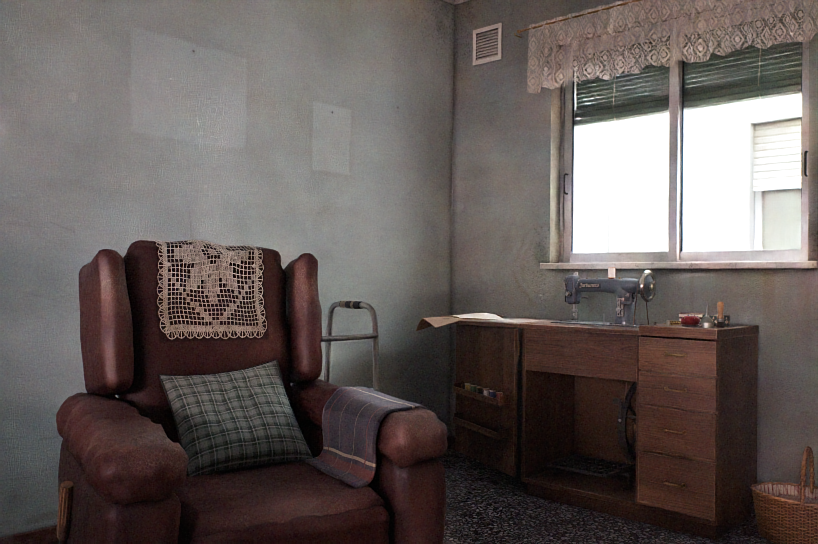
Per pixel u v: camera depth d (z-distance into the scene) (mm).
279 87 3346
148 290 2163
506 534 2788
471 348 3653
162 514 1503
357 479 1859
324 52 3539
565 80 3854
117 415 1772
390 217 3868
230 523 1601
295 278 2363
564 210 3846
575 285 3378
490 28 4060
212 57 3094
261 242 3275
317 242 3509
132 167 2839
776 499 2697
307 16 3463
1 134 2502
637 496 2933
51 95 2620
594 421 3531
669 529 2866
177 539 1533
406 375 3958
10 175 2522
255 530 1614
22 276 2551
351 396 2062
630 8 3441
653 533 2818
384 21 3834
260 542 1602
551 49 3801
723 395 2769
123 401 2015
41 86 2596
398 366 3913
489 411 3485
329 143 3562
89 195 2719
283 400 2170
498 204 4012
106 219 2765
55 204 2631
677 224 3444
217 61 3111
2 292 2504
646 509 2907
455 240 4212
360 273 3712
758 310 3099
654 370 2894
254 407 2095
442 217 4172
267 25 3297
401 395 3930
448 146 4210
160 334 2141
